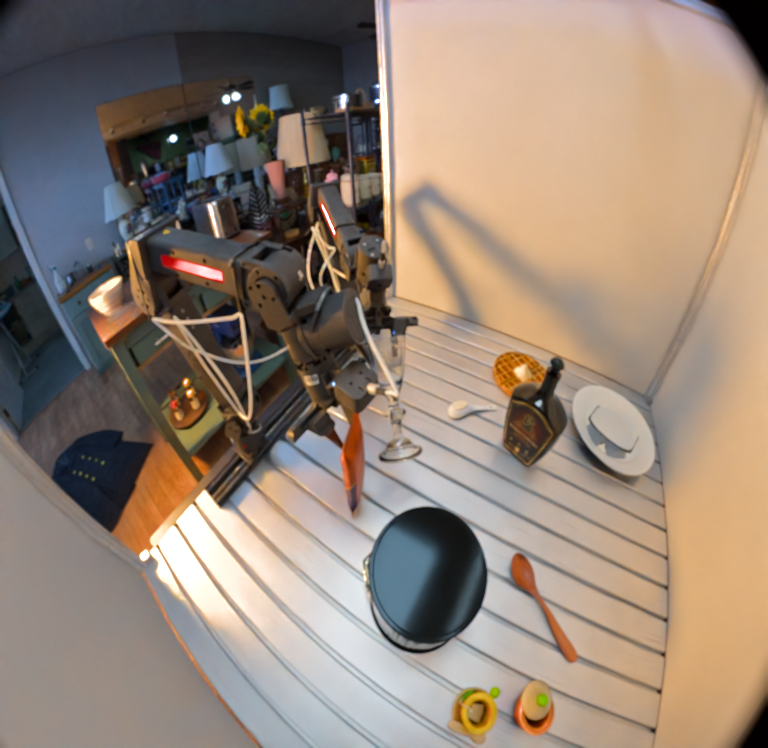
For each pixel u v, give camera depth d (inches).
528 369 28.70
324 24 103.89
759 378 8.17
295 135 56.78
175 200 98.43
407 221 34.17
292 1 74.78
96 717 4.46
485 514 19.74
